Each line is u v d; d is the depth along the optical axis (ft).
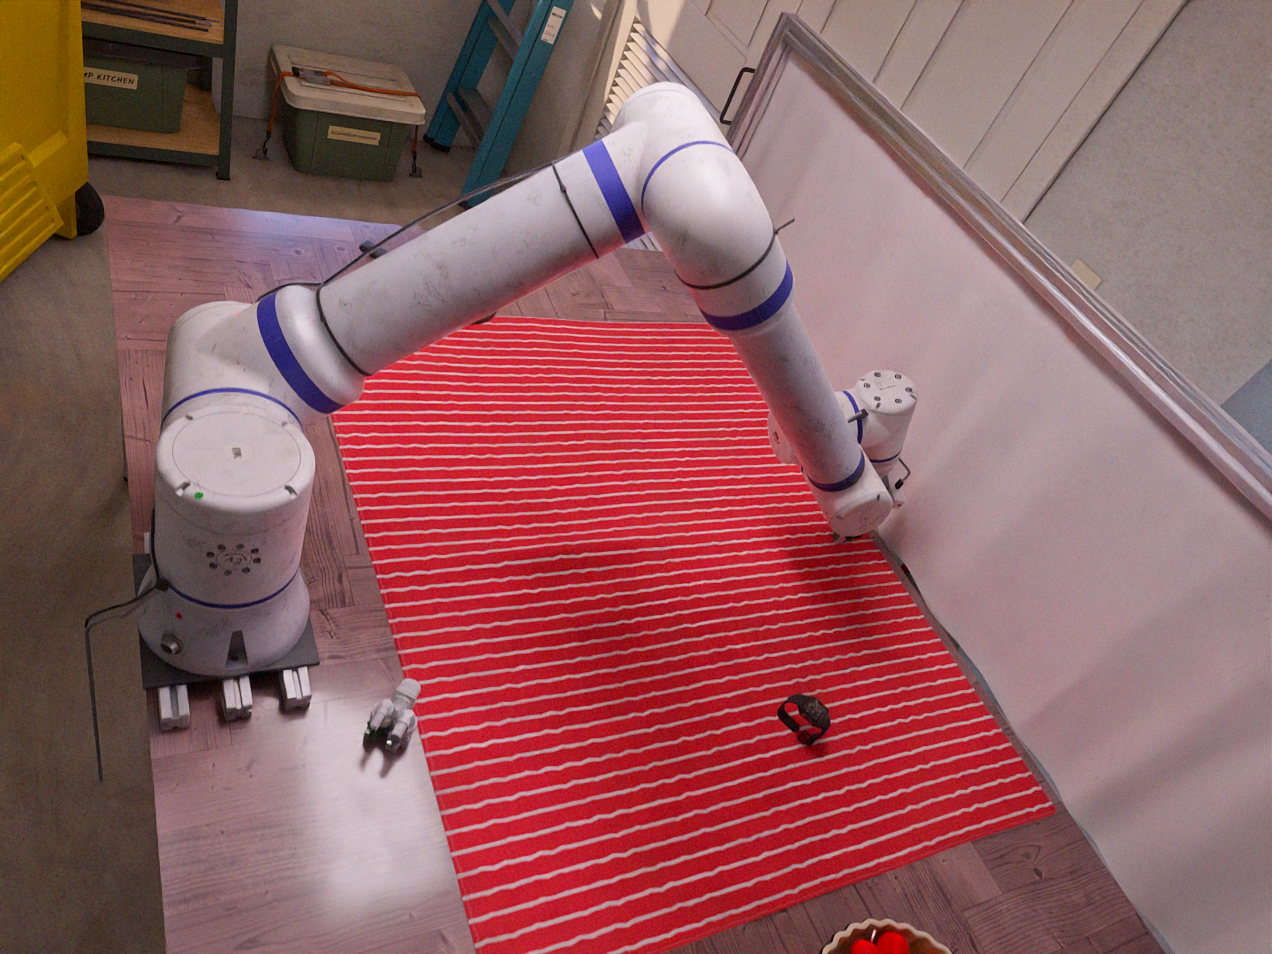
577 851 3.695
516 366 5.730
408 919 3.301
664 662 4.521
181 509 3.001
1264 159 4.764
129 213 5.434
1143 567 4.405
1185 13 5.033
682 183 3.032
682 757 4.176
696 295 3.252
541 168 3.473
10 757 5.443
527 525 4.829
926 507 5.542
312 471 3.208
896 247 5.629
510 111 10.708
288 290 3.499
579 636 4.446
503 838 3.624
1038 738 4.954
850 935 3.789
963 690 5.140
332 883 3.294
